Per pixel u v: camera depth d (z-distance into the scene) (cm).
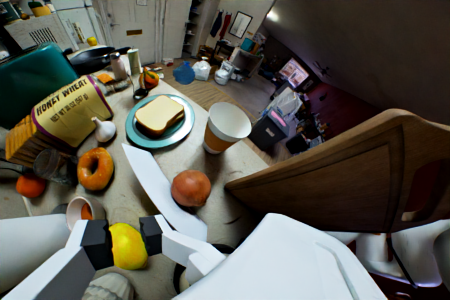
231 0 78.2
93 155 11.9
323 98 285.8
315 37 88.7
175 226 11.4
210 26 151.0
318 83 393.7
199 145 26.3
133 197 16.2
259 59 222.7
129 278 8.5
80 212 7.6
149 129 19.2
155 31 89.2
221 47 201.5
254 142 164.0
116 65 16.5
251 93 240.8
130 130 18.7
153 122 19.9
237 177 27.2
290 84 235.0
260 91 276.6
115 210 13.3
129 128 18.7
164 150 22.4
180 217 14.2
